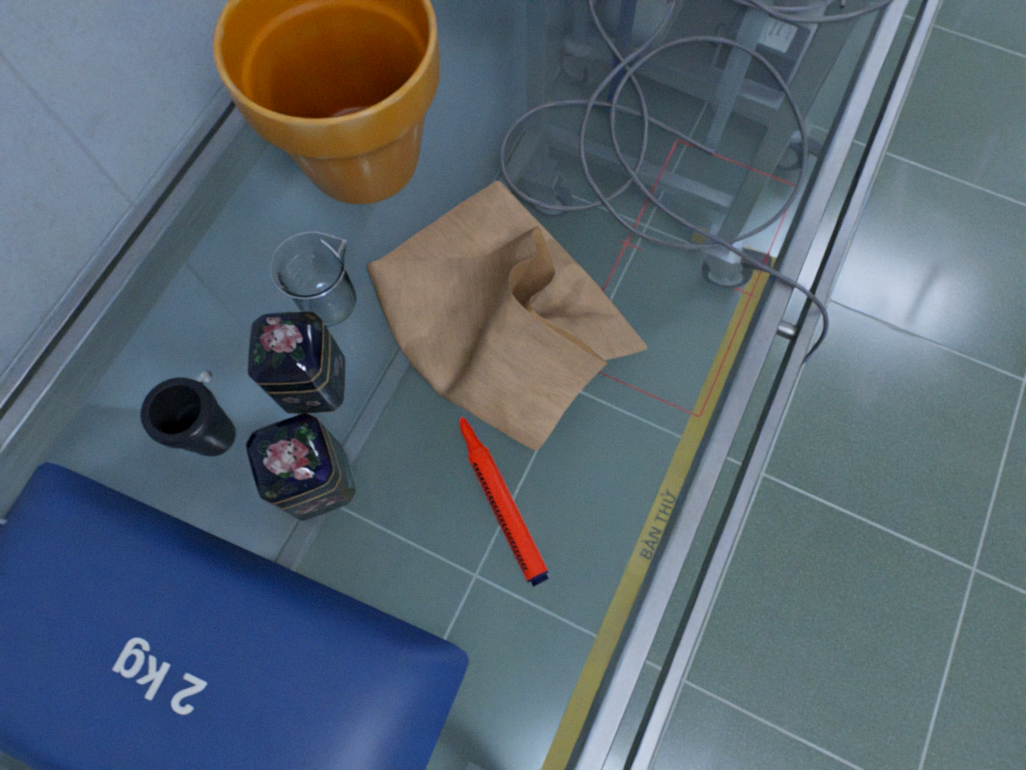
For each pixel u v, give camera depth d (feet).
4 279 1.816
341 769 1.336
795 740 4.002
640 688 4.094
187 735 1.346
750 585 4.277
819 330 4.818
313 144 1.504
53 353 1.743
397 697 1.393
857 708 4.054
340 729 1.355
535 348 1.501
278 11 1.657
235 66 1.579
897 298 4.893
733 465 4.517
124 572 1.447
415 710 1.404
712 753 3.983
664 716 1.514
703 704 4.065
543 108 1.963
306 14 1.689
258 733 1.345
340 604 1.484
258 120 1.488
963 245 5.026
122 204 2.071
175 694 1.371
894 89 2.049
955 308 4.867
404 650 1.432
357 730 1.359
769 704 4.063
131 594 1.430
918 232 5.061
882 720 4.033
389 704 1.384
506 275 1.694
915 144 5.305
